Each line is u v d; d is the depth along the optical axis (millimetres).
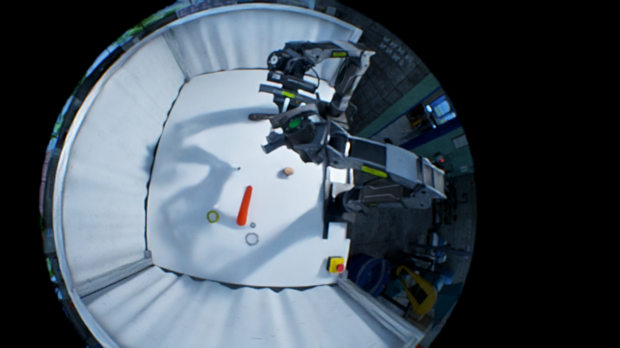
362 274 960
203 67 546
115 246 343
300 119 221
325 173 565
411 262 918
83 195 177
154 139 550
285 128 242
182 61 408
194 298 396
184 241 561
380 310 223
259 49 433
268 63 210
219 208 566
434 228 1367
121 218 395
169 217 565
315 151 238
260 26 240
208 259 558
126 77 165
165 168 574
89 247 194
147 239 561
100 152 225
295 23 185
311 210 564
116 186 350
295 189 568
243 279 554
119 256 363
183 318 276
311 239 560
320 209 564
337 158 220
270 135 349
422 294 434
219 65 557
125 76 156
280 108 341
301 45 152
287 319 358
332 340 223
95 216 242
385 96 525
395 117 683
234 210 565
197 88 594
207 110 585
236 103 586
